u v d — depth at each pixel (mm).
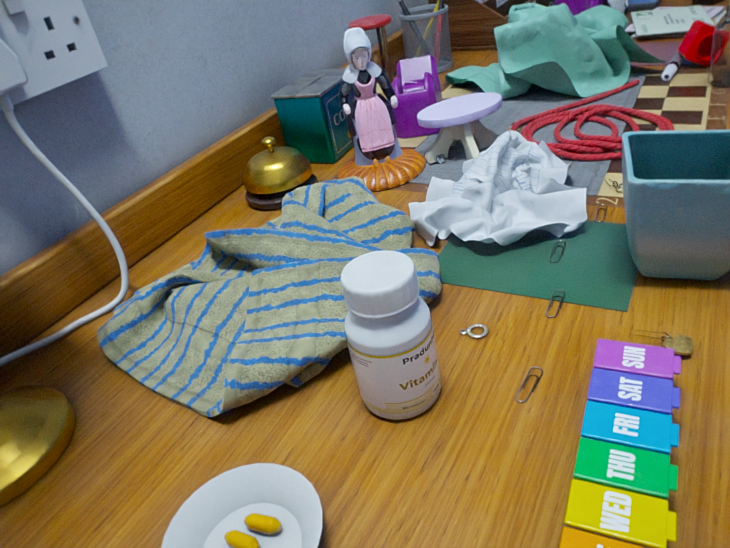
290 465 344
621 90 751
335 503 317
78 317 525
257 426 375
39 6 460
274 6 748
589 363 370
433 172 647
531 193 522
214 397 398
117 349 453
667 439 284
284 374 379
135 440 383
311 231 478
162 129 621
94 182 559
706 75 754
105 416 408
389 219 514
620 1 1023
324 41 853
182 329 447
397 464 331
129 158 590
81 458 378
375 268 327
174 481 349
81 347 485
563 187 513
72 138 533
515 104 782
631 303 410
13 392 406
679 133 424
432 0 1042
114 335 455
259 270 456
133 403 414
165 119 623
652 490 263
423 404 352
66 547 323
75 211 546
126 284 524
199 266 546
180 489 343
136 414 404
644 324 390
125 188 591
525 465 316
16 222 499
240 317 434
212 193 671
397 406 348
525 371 374
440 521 297
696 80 745
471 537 287
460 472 320
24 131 494
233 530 300
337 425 364
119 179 583
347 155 737
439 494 310
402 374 334
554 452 320
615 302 413
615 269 445
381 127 630
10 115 439
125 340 457
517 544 280
